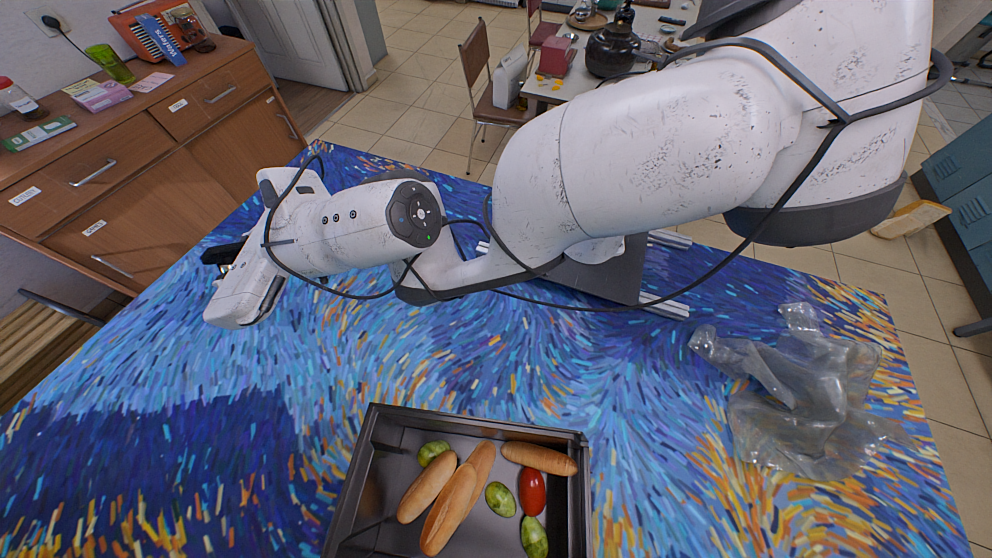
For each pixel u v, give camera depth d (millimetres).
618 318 729
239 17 2434
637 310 741
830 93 181
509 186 247
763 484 557
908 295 1774
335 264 340
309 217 325
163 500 537
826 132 190
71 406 616
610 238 712
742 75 165
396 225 293
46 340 1281
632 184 191
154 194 1386
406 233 299
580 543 476
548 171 219
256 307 346
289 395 631
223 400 624
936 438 1383
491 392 637
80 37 1311
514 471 562
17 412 609
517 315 731
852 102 180
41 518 522
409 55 3282
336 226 302
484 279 333
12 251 1316
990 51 3076
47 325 1316
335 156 1034
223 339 692
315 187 375
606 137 192
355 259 319
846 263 1890
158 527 517
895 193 204
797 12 171
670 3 2089
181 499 538
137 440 585
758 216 236
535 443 557
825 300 760
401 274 401
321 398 628
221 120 1561
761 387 648
